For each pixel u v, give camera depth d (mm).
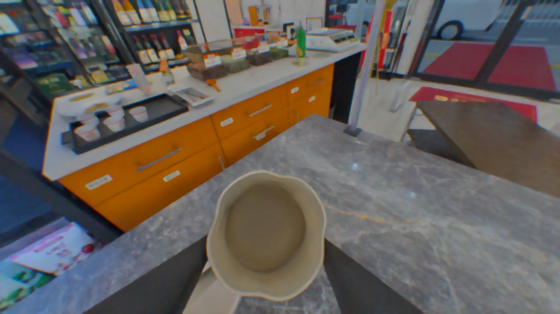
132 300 63
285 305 352
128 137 570
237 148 929
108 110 655
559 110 2044
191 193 587
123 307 60
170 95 837
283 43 1190
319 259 100
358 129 780
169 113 641
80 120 598
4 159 411
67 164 489
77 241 630
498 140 1075
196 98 774
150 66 2172
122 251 457
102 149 529
